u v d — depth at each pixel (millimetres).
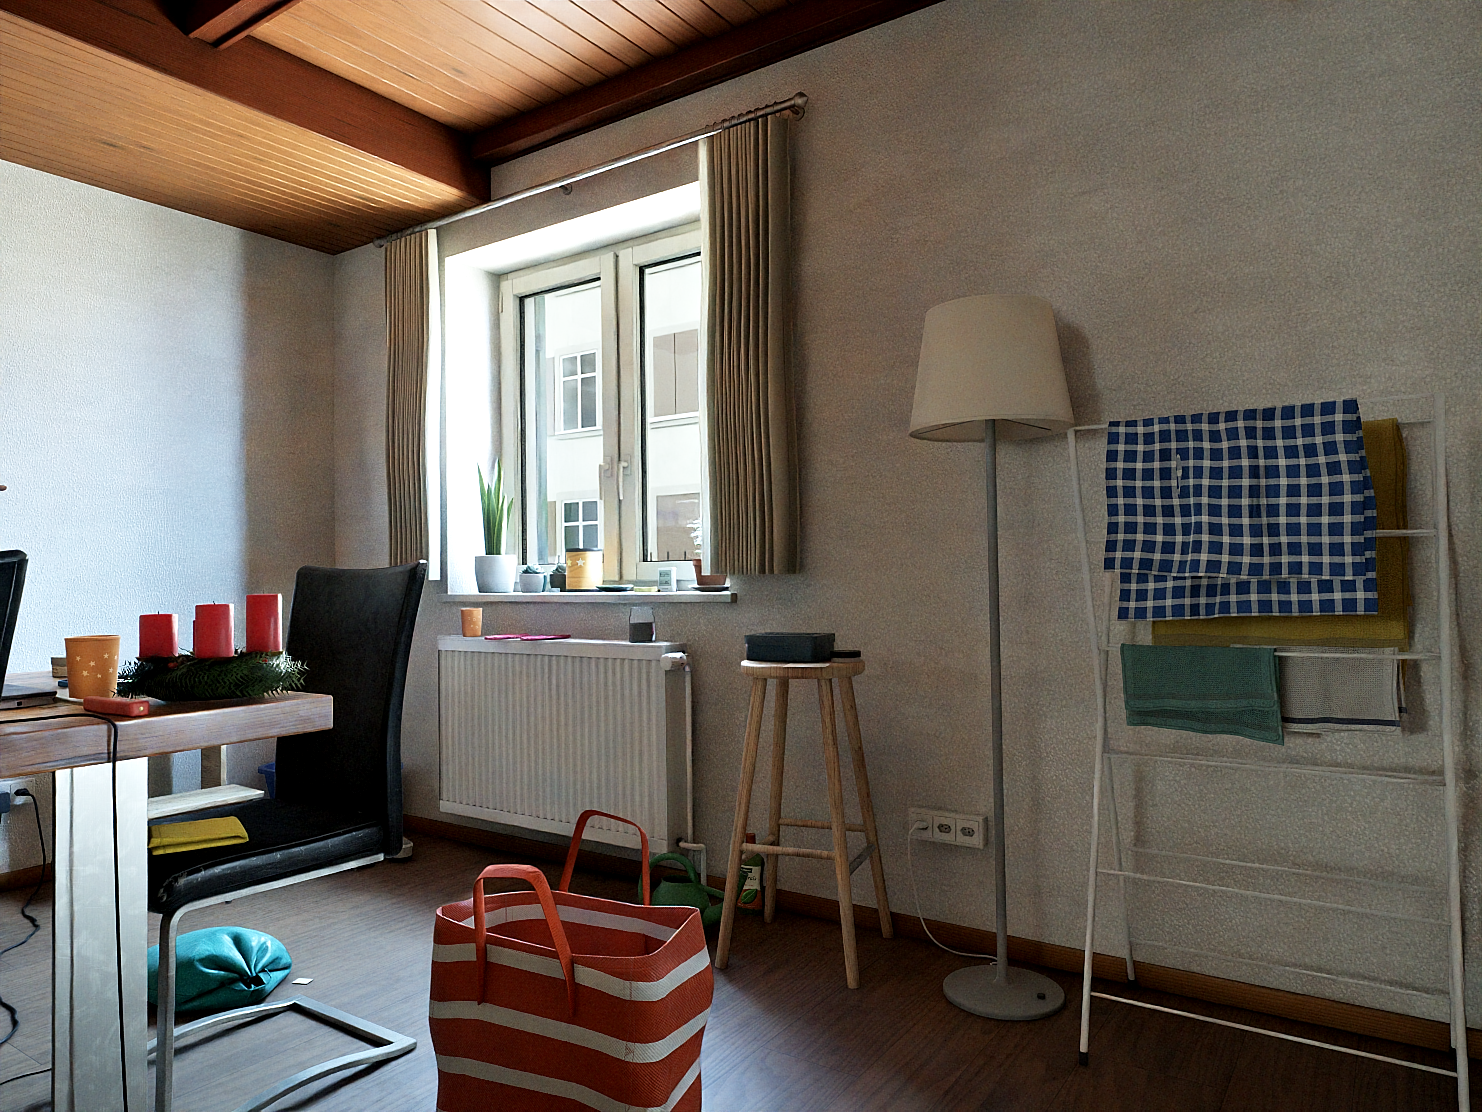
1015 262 2367
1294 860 2015
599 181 3150
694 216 3205
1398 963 1912
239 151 3008
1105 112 2251
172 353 3449
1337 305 1985
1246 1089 1741
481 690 3224
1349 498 1618
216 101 2694
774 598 2748
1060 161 2308
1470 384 1860
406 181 3253
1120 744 2214
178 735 1312
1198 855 2119
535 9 2632
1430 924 1884
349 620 2075
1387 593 1878
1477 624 1849
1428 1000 1884
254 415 3690
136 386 3348
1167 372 2167
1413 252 1914
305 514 3850
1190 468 1768
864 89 2607
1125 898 2115
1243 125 2087
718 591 2971
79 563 3189
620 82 2976
